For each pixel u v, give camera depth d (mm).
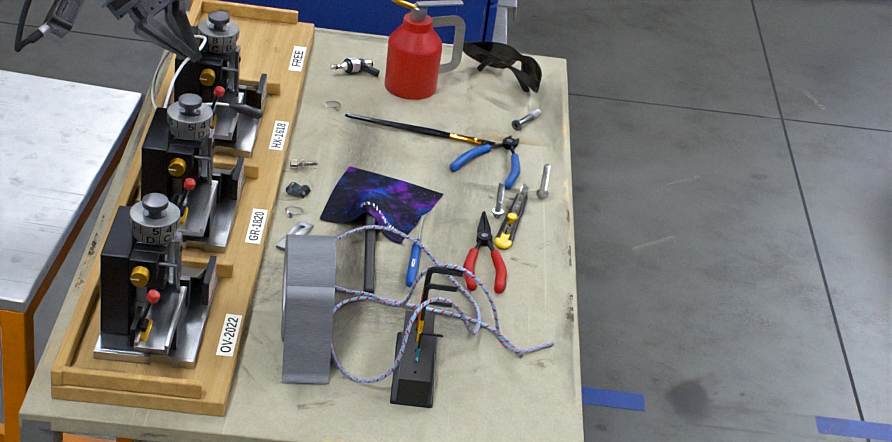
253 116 1980
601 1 4423
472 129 2151
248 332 1741
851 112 4056
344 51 2288
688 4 4468
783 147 3874
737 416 3022
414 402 1667
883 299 3395
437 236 1933
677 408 3020
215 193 1839
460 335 1779
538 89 2210
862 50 4349
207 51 1980
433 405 1677
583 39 4224
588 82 4033
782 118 3992
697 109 3982
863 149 3909
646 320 3236
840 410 3074
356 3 2745
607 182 3652
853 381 3152
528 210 2003
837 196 3716
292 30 2282
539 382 1728
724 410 3032
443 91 2226
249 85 2121
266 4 2753
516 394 1707
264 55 2213
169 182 1828
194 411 1622
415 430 1641
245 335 1736
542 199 2028
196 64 1959
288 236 1702
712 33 4337
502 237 1931
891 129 4006
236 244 1841
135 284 1610
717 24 4385
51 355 1674
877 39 4414
